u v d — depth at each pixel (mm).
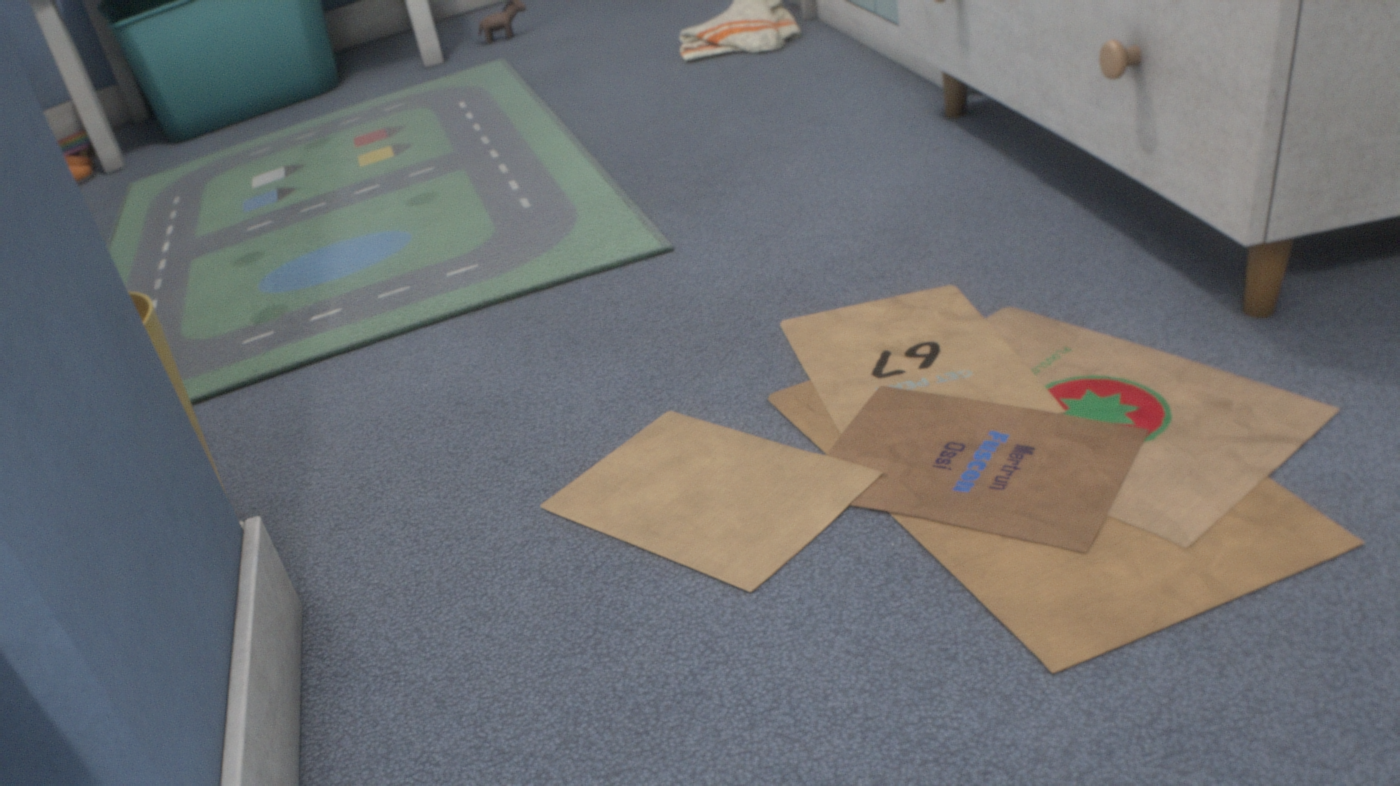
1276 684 651
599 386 1083
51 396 559
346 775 788
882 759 686
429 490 1022
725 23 1804
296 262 1525
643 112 1666
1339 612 677
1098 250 1063
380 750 797
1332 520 734
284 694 813
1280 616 687
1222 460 798
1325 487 758
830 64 1652
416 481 1039
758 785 695
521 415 1078
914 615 765
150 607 629
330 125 2036
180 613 677
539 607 866
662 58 1869
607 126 1654
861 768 685
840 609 786
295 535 1024
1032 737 670
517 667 824
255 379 1279
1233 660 672
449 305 1290
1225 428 825
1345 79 745
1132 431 843
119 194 2102
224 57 2167
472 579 911
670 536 886
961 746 678
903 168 1301
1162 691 669
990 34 1127
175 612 669
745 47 1776
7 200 554
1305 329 897
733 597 821
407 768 778
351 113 2064
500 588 894
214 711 694
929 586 781
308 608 939
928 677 723
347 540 997
